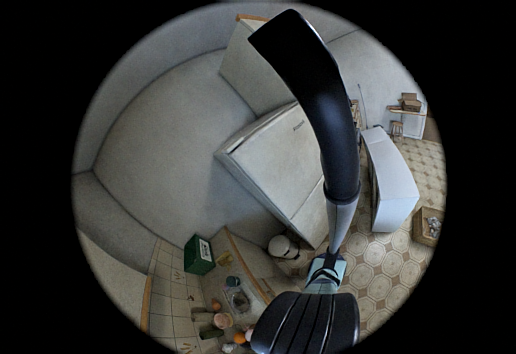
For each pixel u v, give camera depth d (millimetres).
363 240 671
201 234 894
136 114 287
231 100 694
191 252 810
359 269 484
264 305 289
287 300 58
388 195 326
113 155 240
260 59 289
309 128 365
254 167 295
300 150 367
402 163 254
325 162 73
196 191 786
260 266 775
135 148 384
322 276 200
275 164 327
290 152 345
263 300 318
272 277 682
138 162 433
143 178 491
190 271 548
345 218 104
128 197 410
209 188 840
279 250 953
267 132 283
